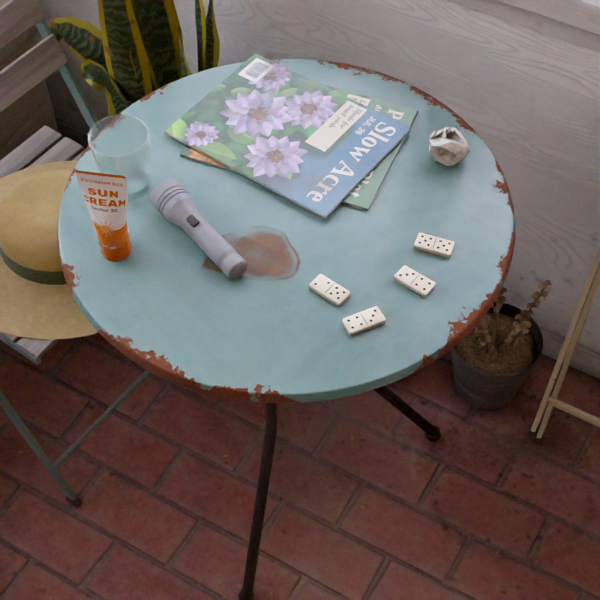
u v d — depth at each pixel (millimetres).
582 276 1914
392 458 1986
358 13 1747
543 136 1729
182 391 2083
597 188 1747
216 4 1905
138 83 1818
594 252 1855
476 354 1963
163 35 1854
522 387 2078
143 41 1828
